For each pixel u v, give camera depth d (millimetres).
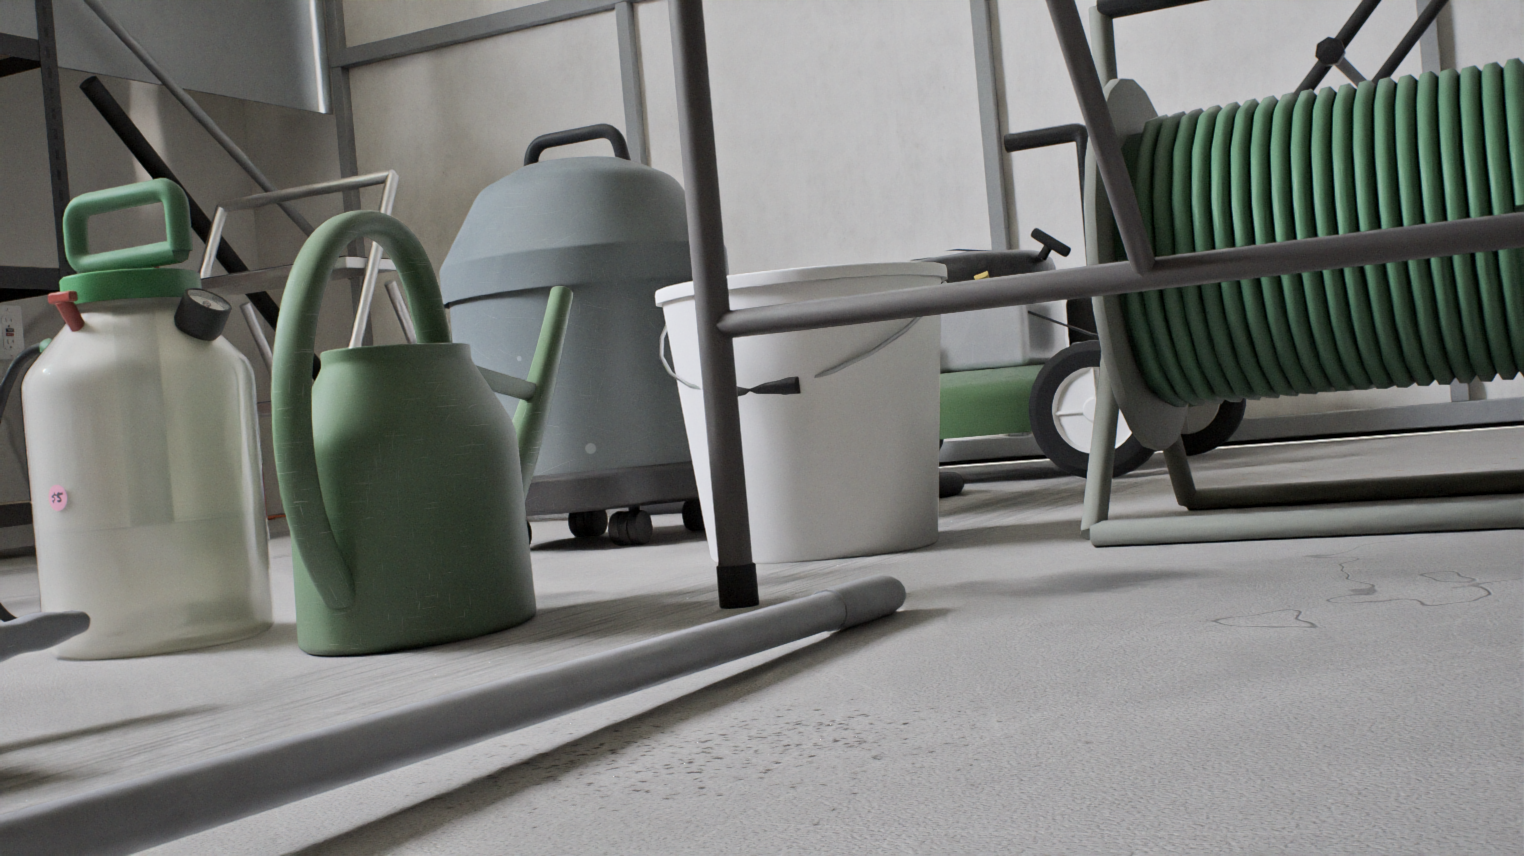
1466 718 610
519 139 3753
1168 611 962
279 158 4117
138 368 1205
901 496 1508
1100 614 975
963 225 3279
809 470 1481
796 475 1483
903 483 1509
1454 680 683
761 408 1485
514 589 1175
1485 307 1297
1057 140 1550
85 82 3381
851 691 787
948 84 3280
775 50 3450
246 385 1274
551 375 1418
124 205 1276
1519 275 1276
